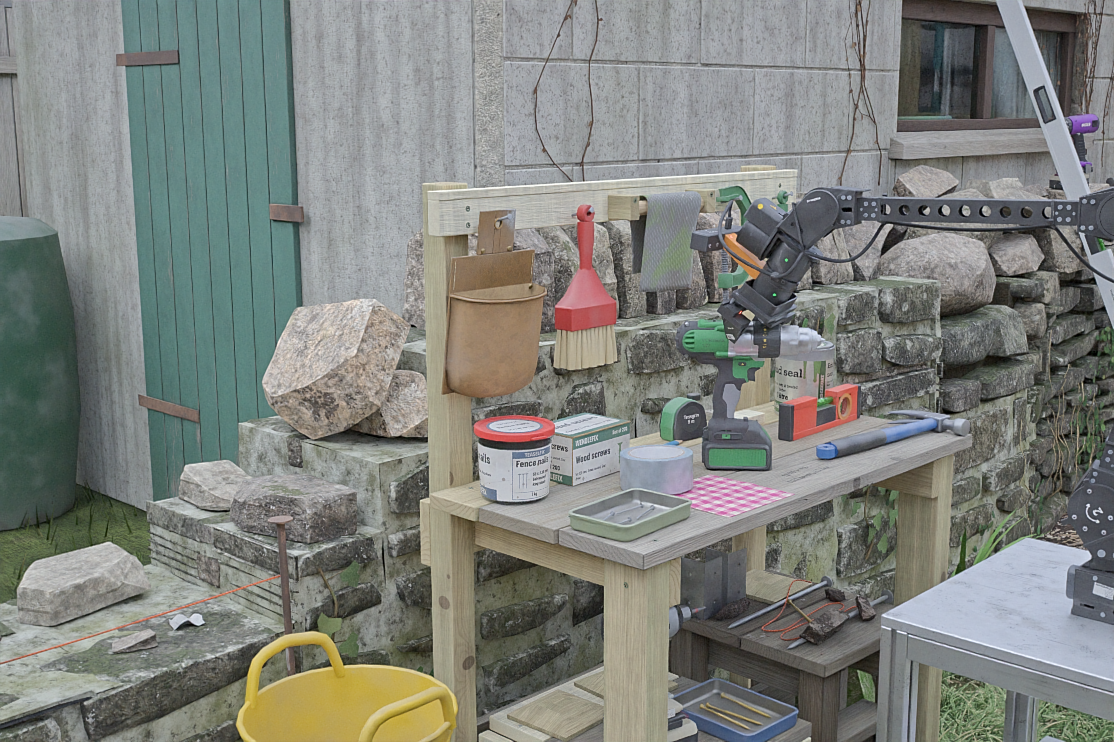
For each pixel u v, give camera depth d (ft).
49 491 13.294
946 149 13.331
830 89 11.997
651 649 5.655
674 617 6.226
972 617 5.962
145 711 6.040
